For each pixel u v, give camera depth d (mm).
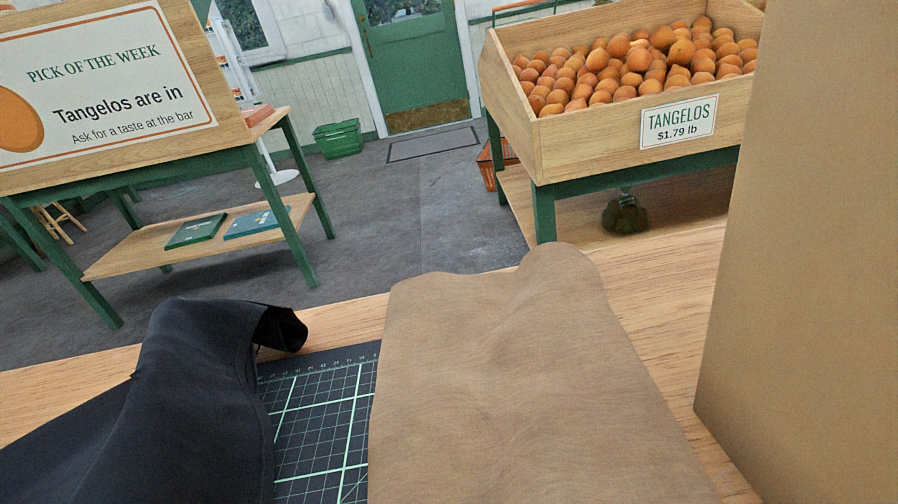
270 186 1813
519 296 325
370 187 3176
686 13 1576
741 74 1236
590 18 1555
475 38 3889
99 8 1411
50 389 352
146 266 1973
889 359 115
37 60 1473
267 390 300
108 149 1652
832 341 131
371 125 4219
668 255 350
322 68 3904
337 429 260
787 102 126
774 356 157
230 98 1595
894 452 120
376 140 4286
